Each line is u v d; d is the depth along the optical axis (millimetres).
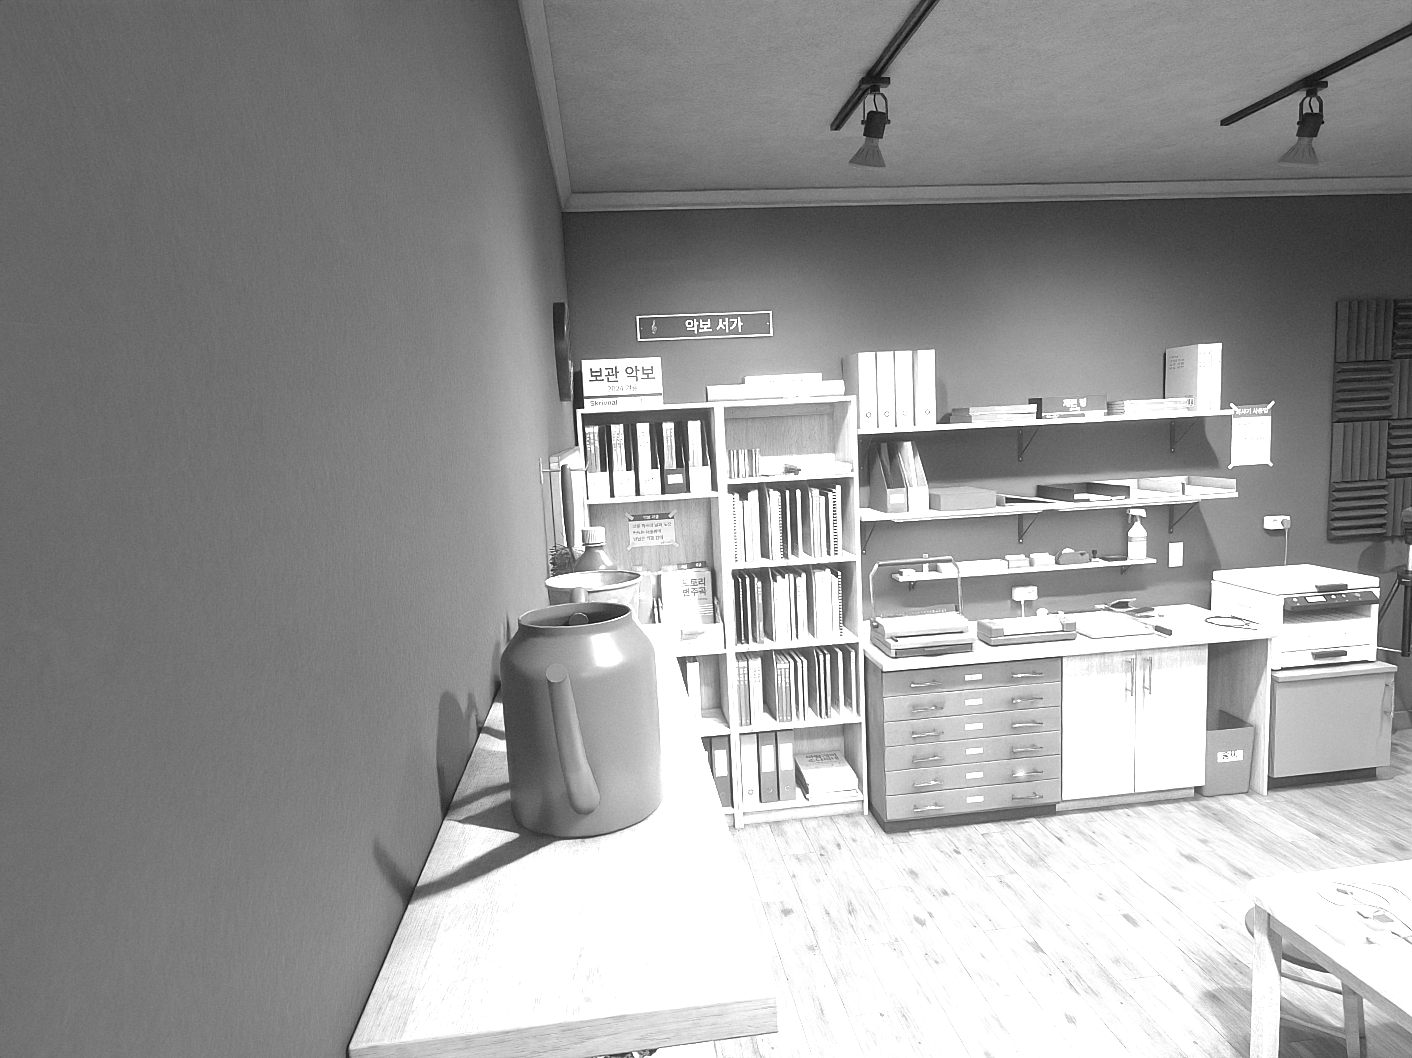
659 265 3840
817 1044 2487
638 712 581
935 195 3929
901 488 3794
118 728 230
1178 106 3028
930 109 2931
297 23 414
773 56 2443
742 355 3933
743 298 3903
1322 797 3854
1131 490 4173
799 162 3453
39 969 194
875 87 2578
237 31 341
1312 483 4357
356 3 526
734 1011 406
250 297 336
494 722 814
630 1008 401
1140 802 3896
